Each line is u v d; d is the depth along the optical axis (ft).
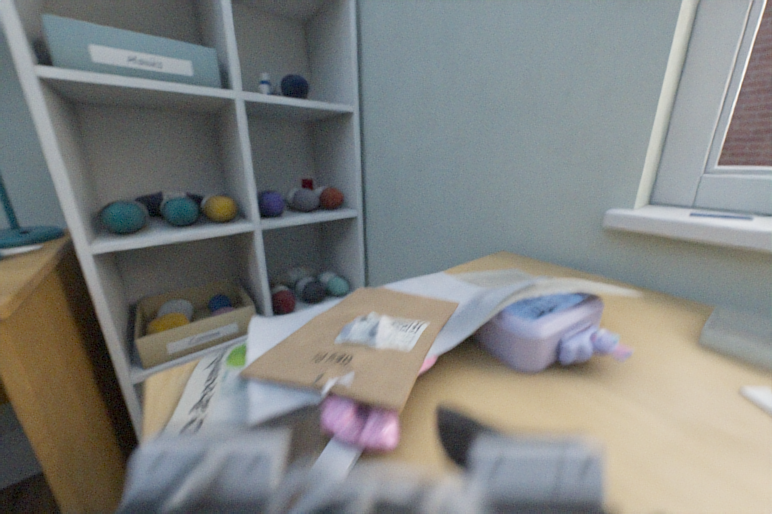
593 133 1.550
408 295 1.293
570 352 0.827
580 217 1.670
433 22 2.214
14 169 2.405
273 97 2.495
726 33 1.353
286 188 3.748
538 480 0.301
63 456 1.588
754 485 0.562
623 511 0.520
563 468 0.304
